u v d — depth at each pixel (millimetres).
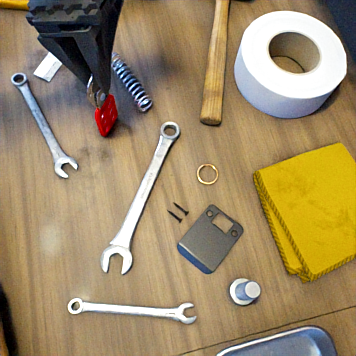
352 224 445
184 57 531
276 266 428
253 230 442
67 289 399
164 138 470
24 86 482
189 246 423
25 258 407
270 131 497
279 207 445
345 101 526
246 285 354
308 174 466
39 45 516
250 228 443
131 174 456
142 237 427
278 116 504
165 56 528
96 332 386
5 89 485
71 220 428
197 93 509
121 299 400
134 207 433
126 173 456
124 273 406
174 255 423
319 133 502
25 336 378
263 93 472
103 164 457
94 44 321
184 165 467
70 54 351
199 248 424
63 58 350
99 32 335
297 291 420
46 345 377
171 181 457
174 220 438
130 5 559
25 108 477
